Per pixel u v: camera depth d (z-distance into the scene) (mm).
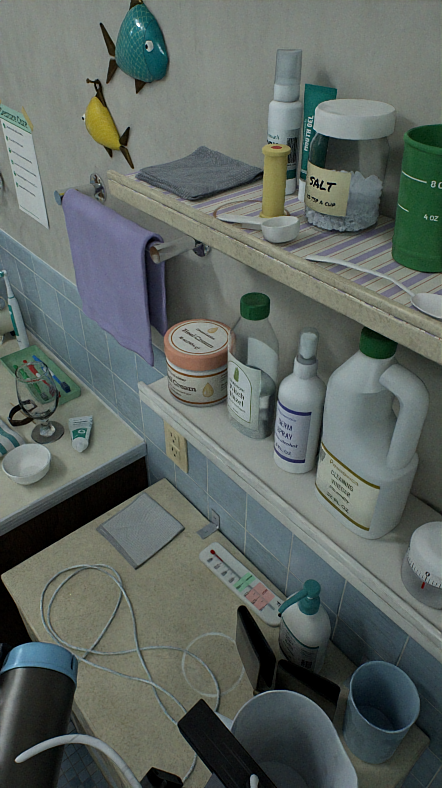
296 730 720
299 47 525
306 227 504
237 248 484
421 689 794
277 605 967
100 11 736
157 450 1198
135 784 384
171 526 1098
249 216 501
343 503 589
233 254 492
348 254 460
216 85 627
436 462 603
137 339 878
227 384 709
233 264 736
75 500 1188
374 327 401
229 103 623
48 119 973
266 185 494
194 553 1065
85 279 934
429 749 844
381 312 391
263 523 959
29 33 902
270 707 696
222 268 758
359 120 428
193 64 642
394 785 776
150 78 697
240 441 711
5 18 944
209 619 962
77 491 1161
